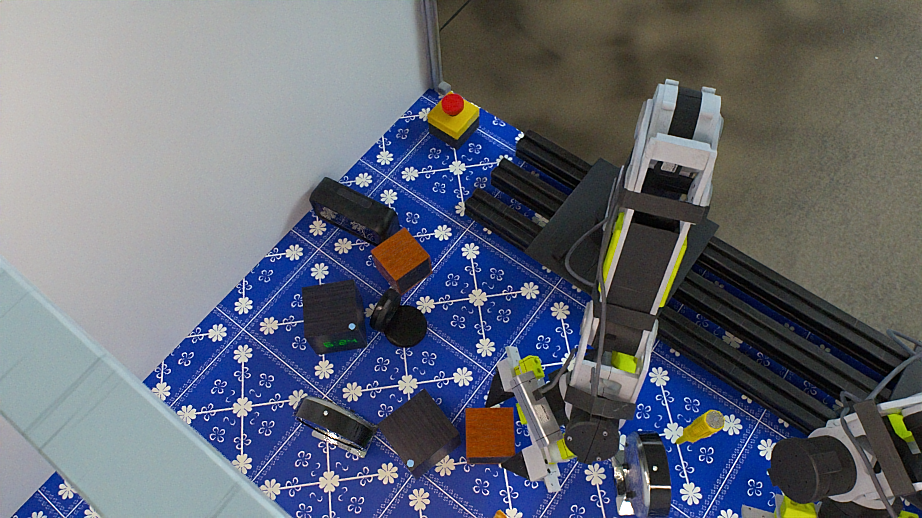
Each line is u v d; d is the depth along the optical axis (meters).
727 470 0.942
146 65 0.713
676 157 0.625
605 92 2.190
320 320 0.977
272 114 0.930
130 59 0.692
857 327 0.985
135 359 0.984
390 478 0.955
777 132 2.096
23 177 0.666
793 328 1.030
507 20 2.346
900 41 2.239
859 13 2.300
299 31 0.880
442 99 1.152
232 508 0.206
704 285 1.024
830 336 1.006
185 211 0.893
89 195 0.747
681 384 0.999
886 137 2.073
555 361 1.021
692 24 2.306
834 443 0.640
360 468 0.962
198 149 0.848
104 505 0.208
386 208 1.065
